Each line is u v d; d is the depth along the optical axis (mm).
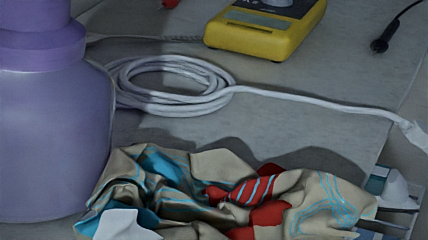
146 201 535
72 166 582
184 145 624
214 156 578
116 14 834
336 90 735
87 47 758
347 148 646
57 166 580
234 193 542
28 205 536
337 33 853
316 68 772
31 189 552
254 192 542
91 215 506
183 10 863
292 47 768
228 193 568
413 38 864
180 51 772
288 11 810
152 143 569
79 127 630
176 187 543
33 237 508
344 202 530
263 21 780
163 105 651
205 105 661
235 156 574
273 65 767
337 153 638
